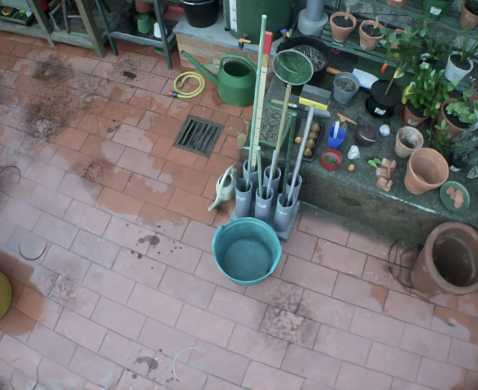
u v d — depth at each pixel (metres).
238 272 2.098
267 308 2.018
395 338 1.932
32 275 2.095
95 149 2.435
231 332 1.969
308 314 2.000
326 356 1.908
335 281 2.070
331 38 2.067
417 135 1.875
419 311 1.986
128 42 2.829
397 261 2.107
